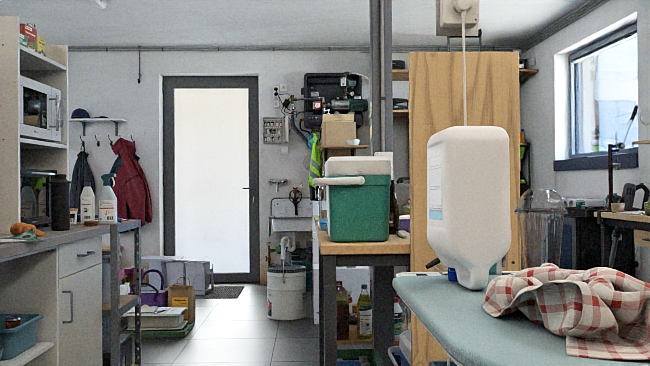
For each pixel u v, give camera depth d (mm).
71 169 6871
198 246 7106
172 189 7086
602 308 756
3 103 2626
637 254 4535
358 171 2109
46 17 5680
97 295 3112
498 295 903
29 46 2908
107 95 6885
